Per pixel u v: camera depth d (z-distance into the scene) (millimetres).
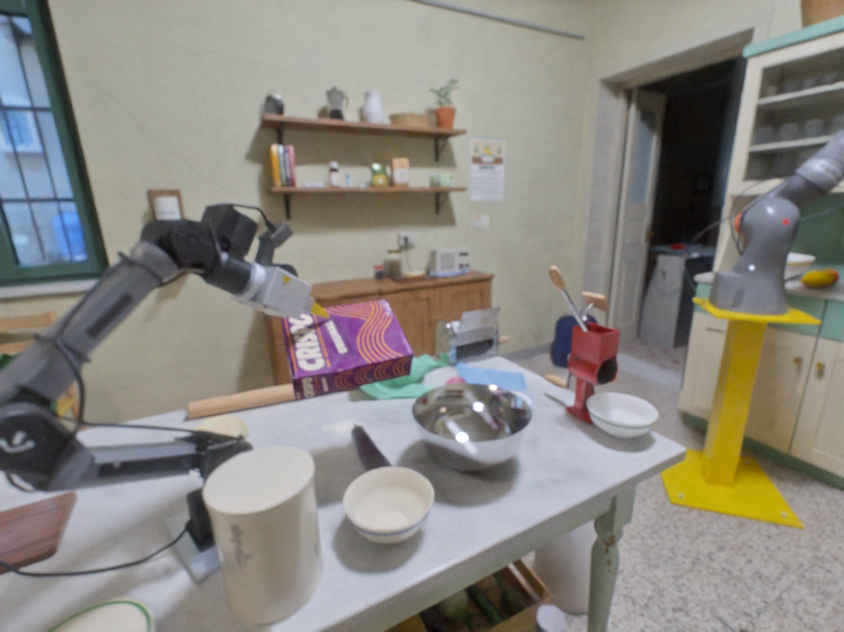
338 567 584
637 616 1289
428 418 869
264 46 2076
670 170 6758
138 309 2077
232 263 595
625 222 3391
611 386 2908
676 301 3477
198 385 2294
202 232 539
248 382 2421
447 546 615
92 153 1856
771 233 1498
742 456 2078
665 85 6634
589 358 915
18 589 562
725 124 5965
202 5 1922
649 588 1381
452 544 619
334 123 2111
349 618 516
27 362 403
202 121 2024
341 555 604
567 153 3180
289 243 2352
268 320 2200
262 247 657
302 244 2387
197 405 1006
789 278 1973
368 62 2331
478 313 1268
